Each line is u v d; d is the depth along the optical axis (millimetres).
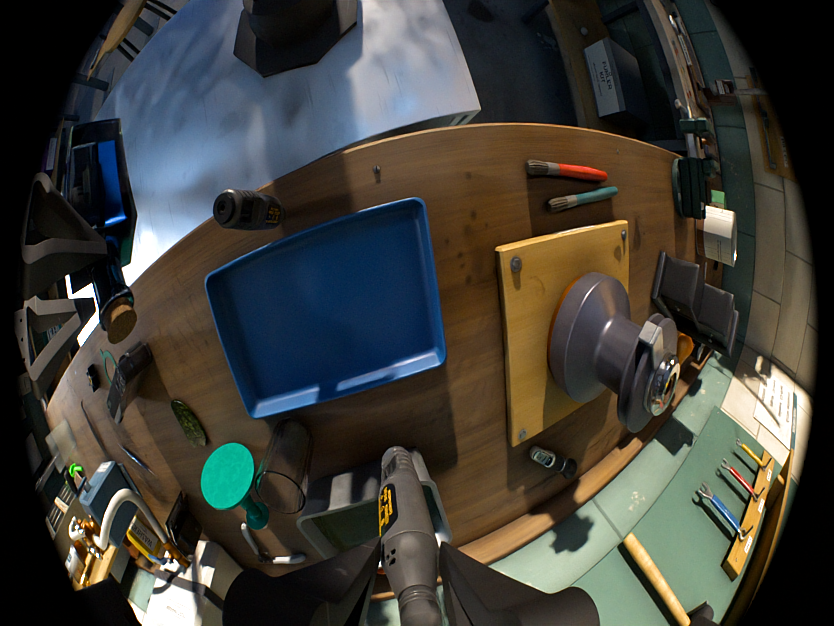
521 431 386
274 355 293
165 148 214
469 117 339
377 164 263
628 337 242
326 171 253
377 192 272
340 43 245
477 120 1056
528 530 468
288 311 282
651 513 338
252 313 273
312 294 283
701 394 491
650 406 203
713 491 237
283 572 429
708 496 225
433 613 62
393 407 350
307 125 276
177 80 179
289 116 266
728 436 289
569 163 301
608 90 706
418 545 90
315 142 286
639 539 312
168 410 278
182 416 279
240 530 371
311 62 242
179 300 246
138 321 230
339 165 254
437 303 291
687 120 237
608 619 219
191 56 173
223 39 185
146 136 189
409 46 265
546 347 351
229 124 243
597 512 444
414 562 82
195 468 315
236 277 257
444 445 387
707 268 494
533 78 1016
